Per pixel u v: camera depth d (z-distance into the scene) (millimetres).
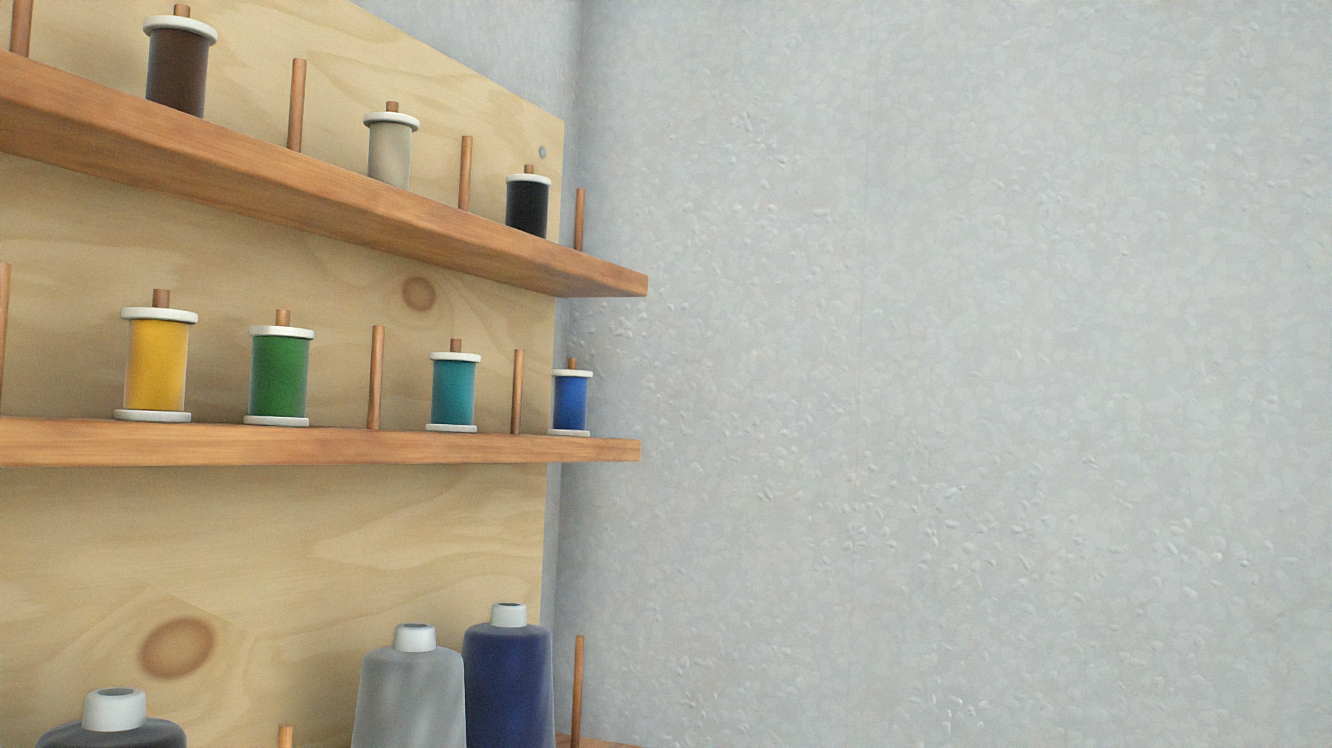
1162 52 694
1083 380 700
